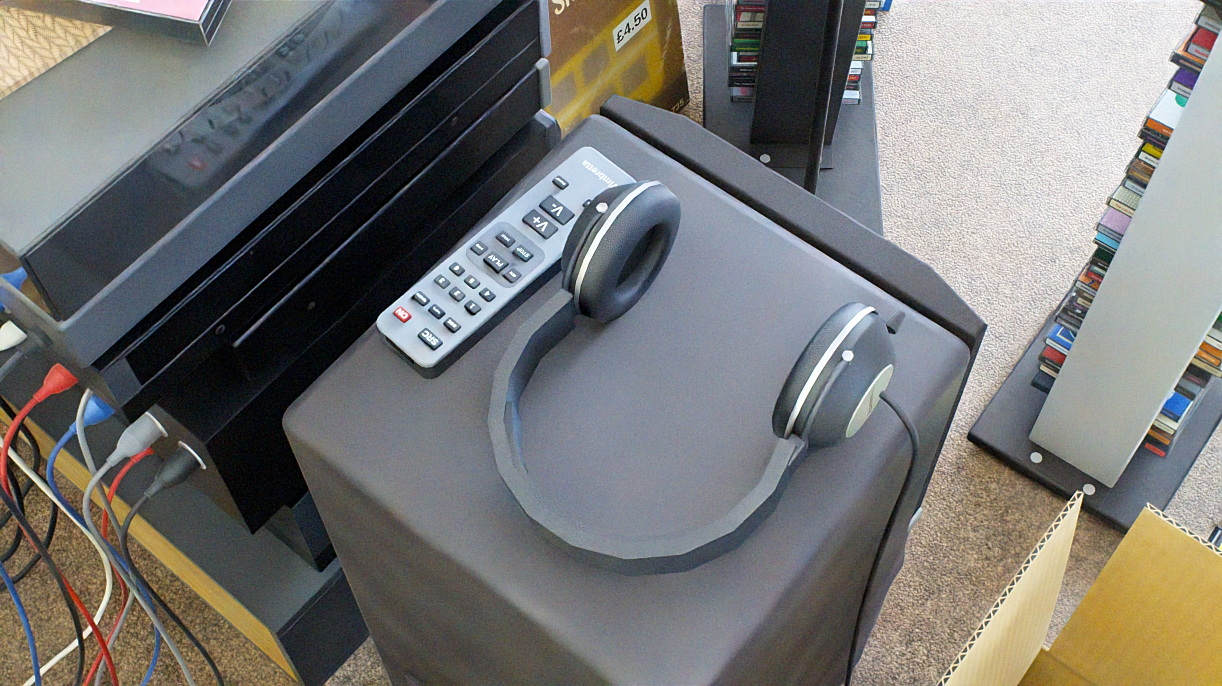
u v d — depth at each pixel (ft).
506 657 2.813
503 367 2.582
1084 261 4.779
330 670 4.118
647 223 2.607
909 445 2.724
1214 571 2.712
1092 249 4.801
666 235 2.727
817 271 2.825
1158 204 3.385
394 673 3.744
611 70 4.678
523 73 3.126
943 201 4.905
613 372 2.725
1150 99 5.098
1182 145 3.216
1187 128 3.174
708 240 2.864
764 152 4.929
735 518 2.434
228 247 2.701
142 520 3.923
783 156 4.919
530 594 2.518
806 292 2.802
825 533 2.575
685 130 3.004
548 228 2.809
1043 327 4.590
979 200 4.904
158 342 2.658
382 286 3.164
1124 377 3.908
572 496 2.604
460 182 3.203
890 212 4.887
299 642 3.848
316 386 2.726
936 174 4.959
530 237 2.807
